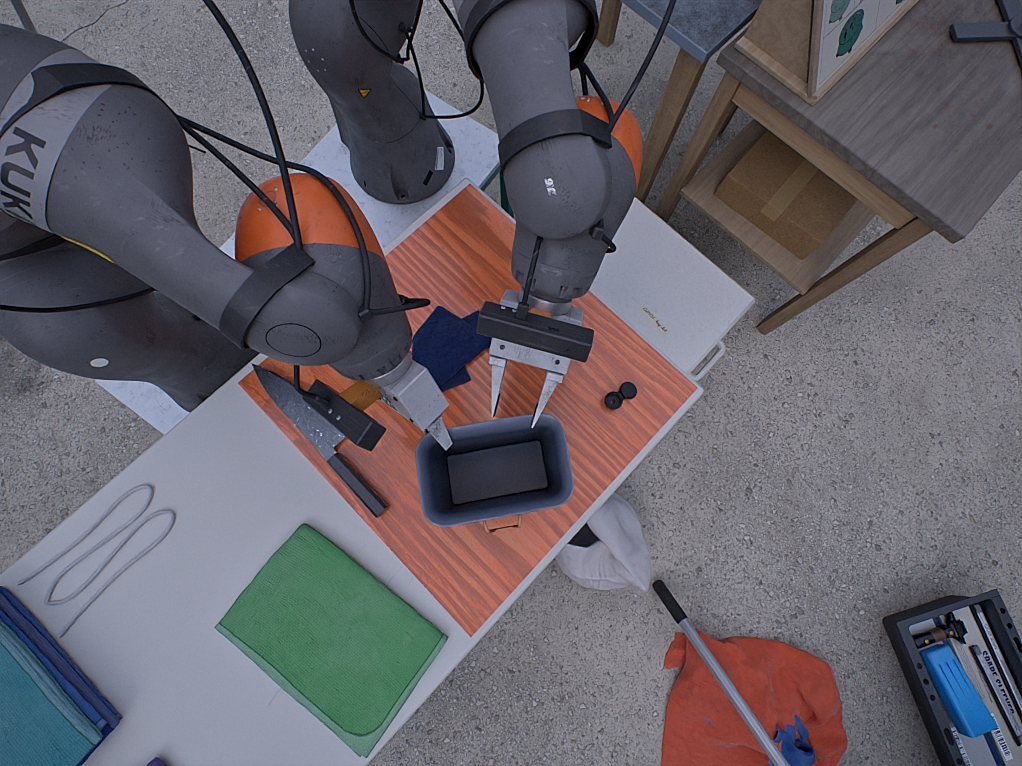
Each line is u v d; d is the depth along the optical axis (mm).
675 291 1294
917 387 1644
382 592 753
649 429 837
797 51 974
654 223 1340
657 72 1921
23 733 671
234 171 417
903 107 1013
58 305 588
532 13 422
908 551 1518
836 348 1669
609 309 887
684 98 1235
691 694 1366
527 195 458
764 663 1386
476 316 870
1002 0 1068
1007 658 1371
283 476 807
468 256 905
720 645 1400
